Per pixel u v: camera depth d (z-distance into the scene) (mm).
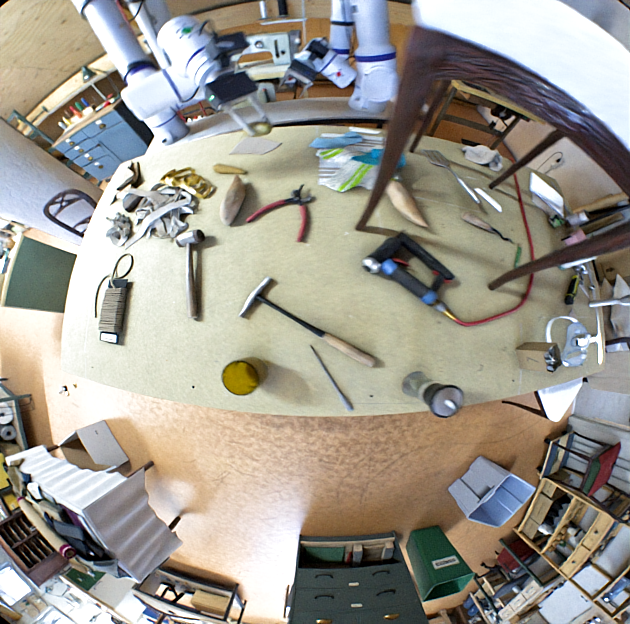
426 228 450
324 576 576
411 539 884
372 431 1115
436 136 1527
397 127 171
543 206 472
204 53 134
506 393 383
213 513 990
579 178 851
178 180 465
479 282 427
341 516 999
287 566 878
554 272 433
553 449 916
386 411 385
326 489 1046
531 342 380
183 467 1061
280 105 648
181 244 418
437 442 1089
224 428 1120
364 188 469
